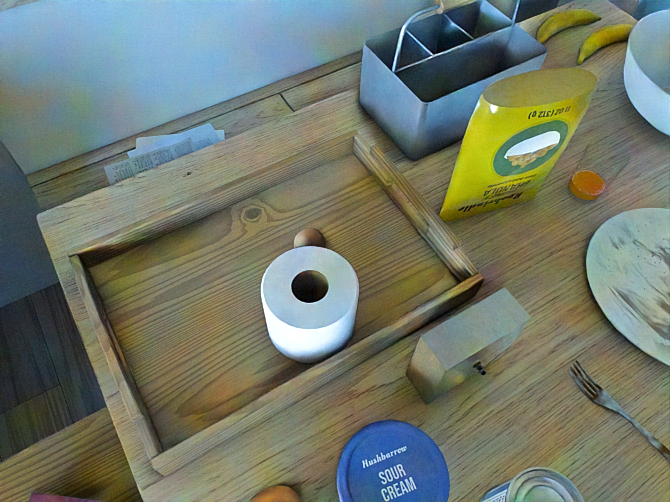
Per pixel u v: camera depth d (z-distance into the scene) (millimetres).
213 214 784
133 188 820
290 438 624
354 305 598
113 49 1112
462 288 681
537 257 769
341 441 623
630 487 603
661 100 812
